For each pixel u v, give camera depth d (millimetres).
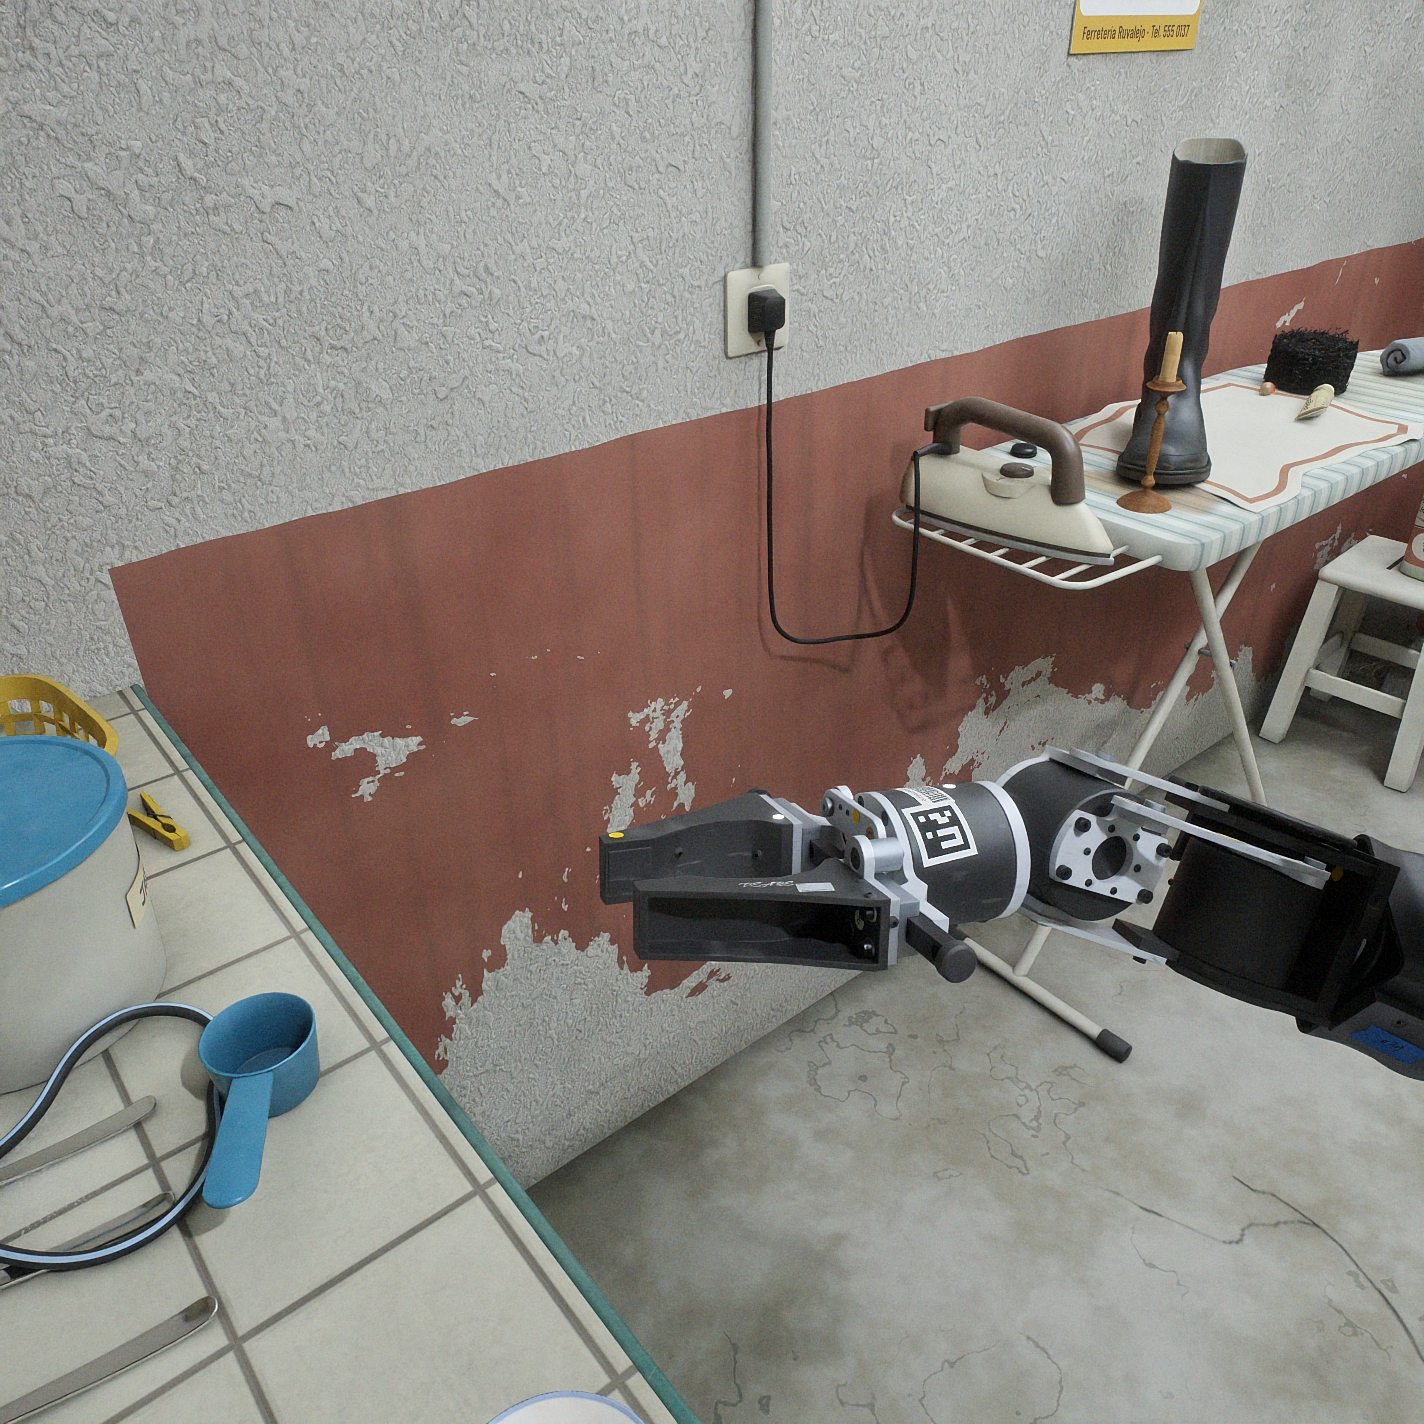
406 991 1241
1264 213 1725
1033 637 1784
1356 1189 1498
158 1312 465
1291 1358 1310
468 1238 492
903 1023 1759
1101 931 481
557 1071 1460
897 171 1225
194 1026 600
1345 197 1863
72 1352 452
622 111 996
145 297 819
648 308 1093
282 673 1001
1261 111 1614
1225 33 1492
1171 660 2132
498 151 940
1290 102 1652
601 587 1191
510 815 1236
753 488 1274
